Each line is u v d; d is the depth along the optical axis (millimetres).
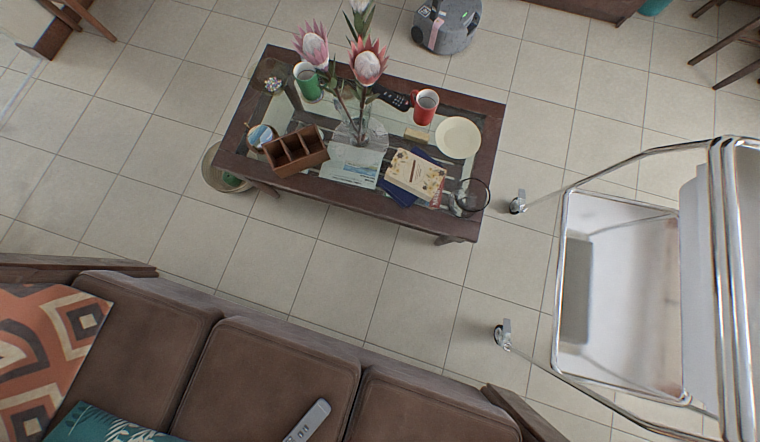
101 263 893
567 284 803
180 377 710
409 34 1470
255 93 891
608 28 1479
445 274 1180
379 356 988
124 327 722
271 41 1459
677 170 1290
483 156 840
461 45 1371
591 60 1432
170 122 1348
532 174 1286
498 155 1308
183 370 714
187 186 1272
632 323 779
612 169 692
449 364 1099
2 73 1413
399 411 676
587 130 1339
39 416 662
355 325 1132
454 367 1096
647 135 1332
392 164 756
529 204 1068
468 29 1346
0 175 1284
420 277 1177
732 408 387
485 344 1116
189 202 1254
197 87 1394
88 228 1226
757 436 375
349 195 811
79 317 715
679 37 1466
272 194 1180
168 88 1393
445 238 920
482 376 1089
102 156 1306
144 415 675
